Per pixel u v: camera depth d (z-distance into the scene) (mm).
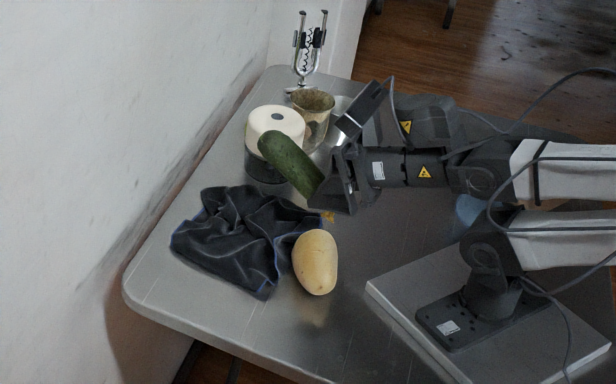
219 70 1309
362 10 1892
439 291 968
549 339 901
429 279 987
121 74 897
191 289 988
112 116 905
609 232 768
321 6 1531
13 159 704
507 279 885
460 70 3076
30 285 812
